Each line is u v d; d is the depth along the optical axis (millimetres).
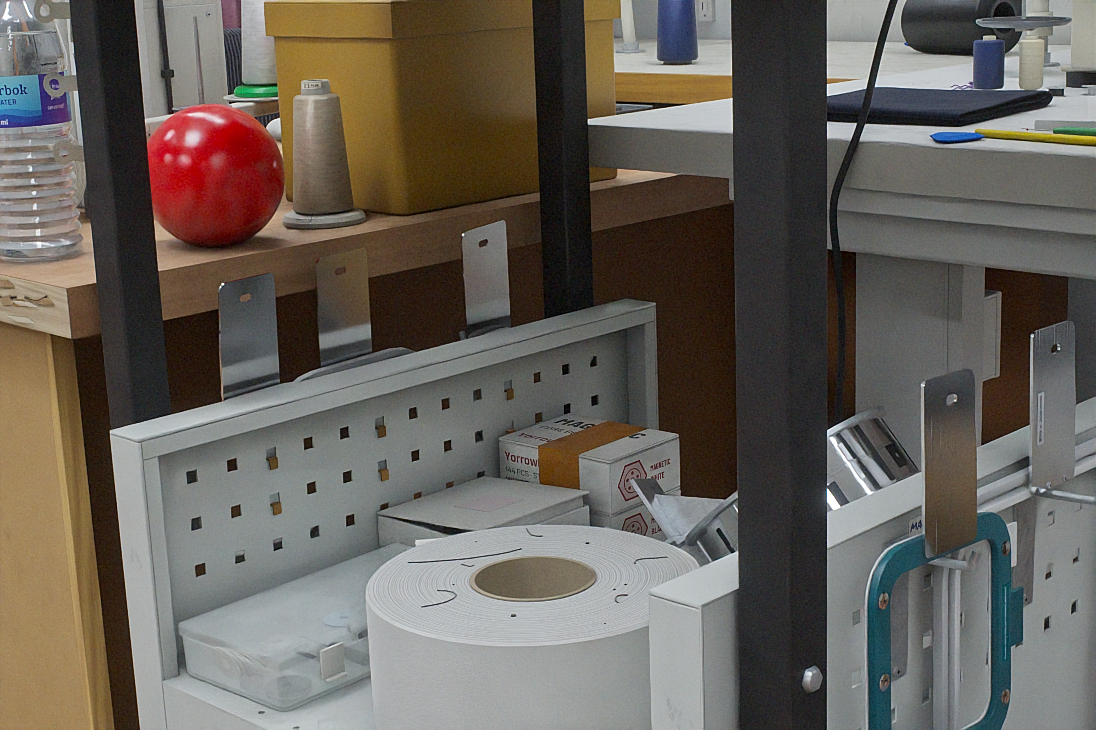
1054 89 1780
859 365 1778
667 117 1723
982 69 1829
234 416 1349
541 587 1278
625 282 2072
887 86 1956
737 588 954
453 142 1663
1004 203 1412
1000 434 2560
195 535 1382
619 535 1314
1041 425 1133
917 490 1104
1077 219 1370
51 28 1738
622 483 1530
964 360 1699
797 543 919
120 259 1306
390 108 1615
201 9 1828
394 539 1502
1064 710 1258
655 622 959
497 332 1586
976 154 1407
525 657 1125
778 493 912
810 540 927
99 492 1612
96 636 1507
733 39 875
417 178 1638
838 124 1610
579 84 1629
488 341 1553
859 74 2238
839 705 1044
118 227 1301
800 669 937
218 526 1397
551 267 1667
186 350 1656
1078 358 2724
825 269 902
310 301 1751
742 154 885
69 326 1364
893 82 2001
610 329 1644
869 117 1620
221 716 1285
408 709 1172
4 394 1513
